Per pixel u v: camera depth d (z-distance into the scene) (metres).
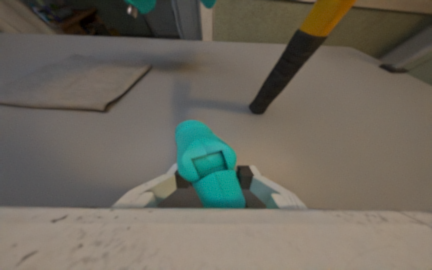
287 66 0.113
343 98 0.253
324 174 0.148
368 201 0.133
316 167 0.153
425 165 0.167
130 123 0.172
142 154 0.146
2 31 0.534
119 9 1.837
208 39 0.691
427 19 0.776
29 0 1.297
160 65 0.277
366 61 0.395
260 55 0.357
